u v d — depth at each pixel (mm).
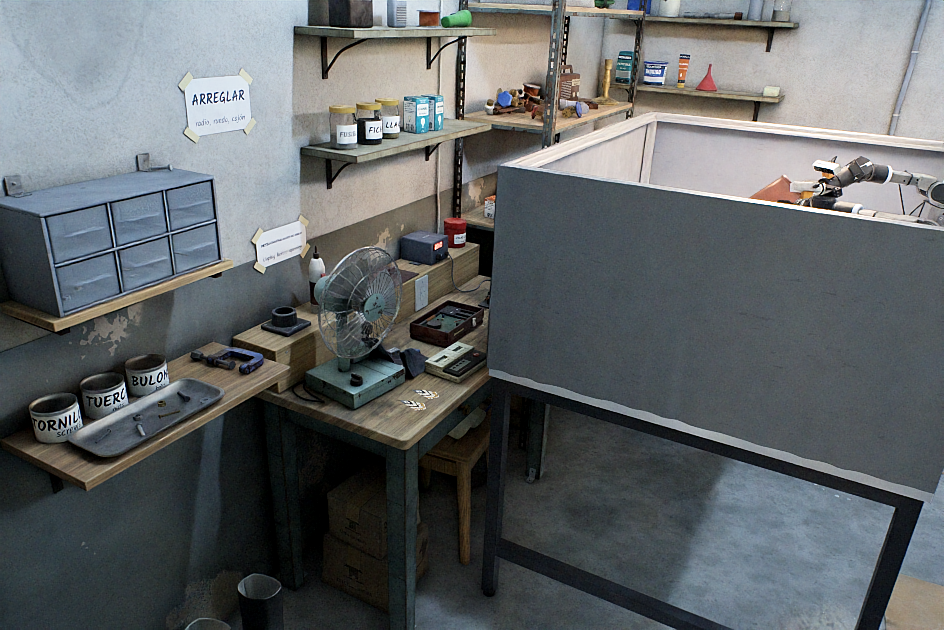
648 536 2647
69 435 1446
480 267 3247
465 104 2806
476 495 2828
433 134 2332
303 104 2014
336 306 1859
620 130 2524
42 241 1287
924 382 1483
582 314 1811
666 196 1610
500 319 1937
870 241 1447
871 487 1626
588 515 2744
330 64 2035
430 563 2473
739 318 1627
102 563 1755
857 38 3407
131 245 1442
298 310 2150
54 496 1597
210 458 2002
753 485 2964
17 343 1447
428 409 1906
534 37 3210
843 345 1538
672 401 1774
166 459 1861
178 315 1790
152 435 1464
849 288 1493
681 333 1702
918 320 1454
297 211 2092
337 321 1915
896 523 1626
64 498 1620
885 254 1443
